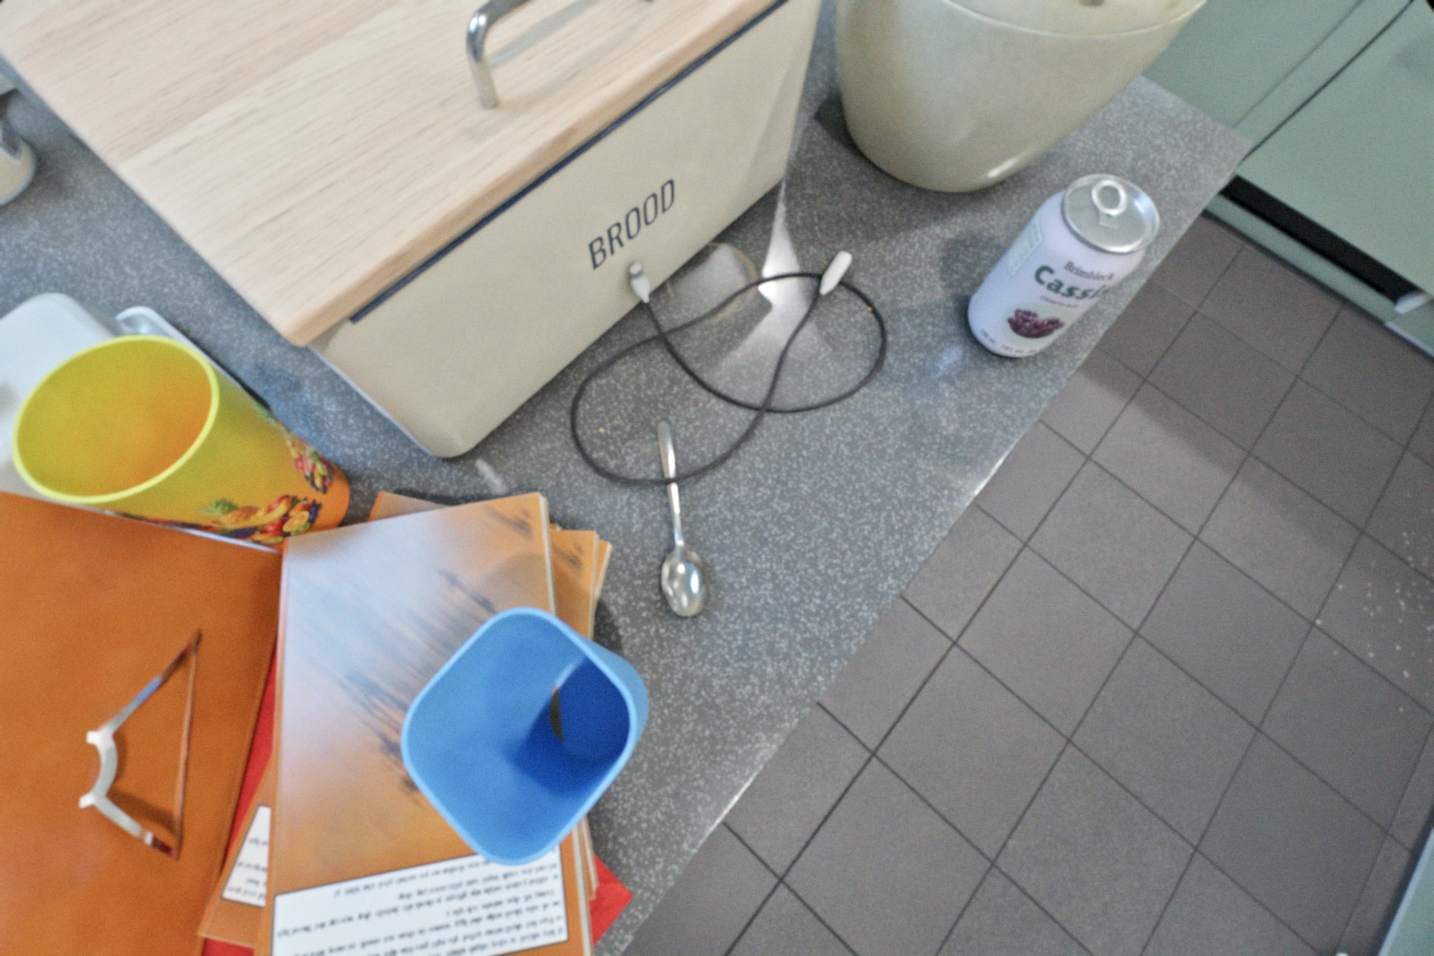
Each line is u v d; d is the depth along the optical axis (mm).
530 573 289
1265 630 1308
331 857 252
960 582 1305
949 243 459
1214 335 1553
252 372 393
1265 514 1397
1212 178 496
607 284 368
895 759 1183
